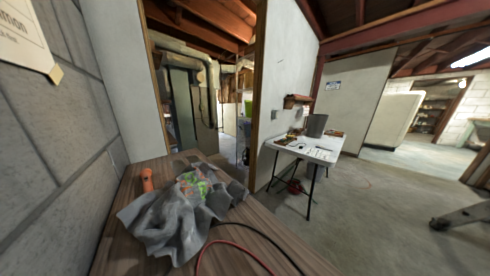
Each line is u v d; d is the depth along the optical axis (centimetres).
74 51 23.2
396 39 151.8
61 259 11.3
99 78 34.4
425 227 93.9
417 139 358.8
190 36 177.3
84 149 19.8
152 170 37.0
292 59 120.3
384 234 89.7
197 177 27.1
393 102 244.3
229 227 19.7
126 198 25.6
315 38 149.7
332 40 151.0
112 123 37.1
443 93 399.3
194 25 145.1
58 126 15.3
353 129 225.5
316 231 93.0
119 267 14.3
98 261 14.8
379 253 77.7
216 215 21.1
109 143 32.0
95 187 20.2
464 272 66.2
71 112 18.6
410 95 226.0
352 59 208.2
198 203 22.6
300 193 131.2
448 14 92.5
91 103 26.1
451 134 290.1
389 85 355.2
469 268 67.8
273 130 128.4
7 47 10.4
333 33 175.5
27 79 12.3
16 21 11.7
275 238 18.0
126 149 45.1
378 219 102.1
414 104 224.4
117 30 36.3
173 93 163.4
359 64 202.6
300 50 128.1
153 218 17.6
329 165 73.8
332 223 99.3
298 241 17.6
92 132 23.7
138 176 33.8
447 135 294.7
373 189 140.2
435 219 94.6
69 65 21.4
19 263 8.2
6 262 7.5
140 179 32.4
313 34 142.4
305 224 98.7
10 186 8.8
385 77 182.9
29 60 12.5
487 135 254.7
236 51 198.4
